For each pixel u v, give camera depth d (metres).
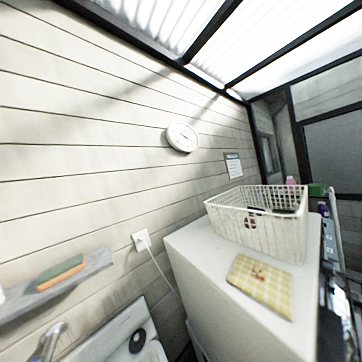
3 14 0.347
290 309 0.209
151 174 0.591
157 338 0.451
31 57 0.374
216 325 0.341
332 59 0.910
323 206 0.991
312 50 0.807
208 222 0.612
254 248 0.371
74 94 0.432
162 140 0.650
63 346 0.359
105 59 0.508
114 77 0.524
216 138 0.982
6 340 0.301
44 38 0.396
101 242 0.441
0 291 0.266
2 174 0.320
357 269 1.104
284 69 0.968
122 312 0.451
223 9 0.527
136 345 0.420
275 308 0.213
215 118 1.001
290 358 0.174
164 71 0.704
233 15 0.574
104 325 0.419
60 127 0.400
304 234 0.324
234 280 0.276
